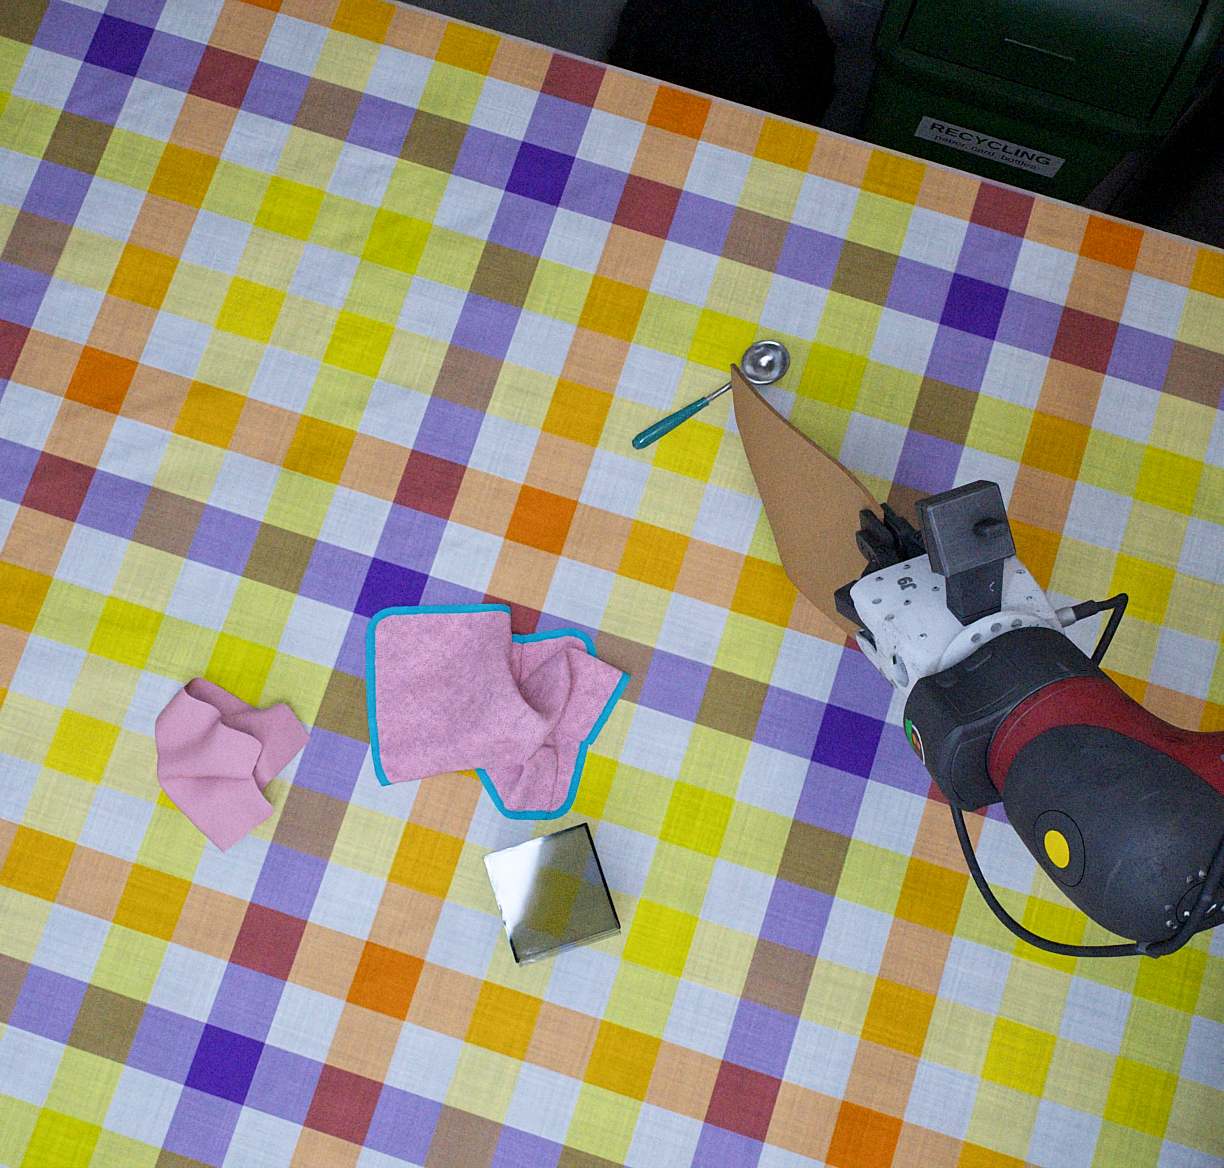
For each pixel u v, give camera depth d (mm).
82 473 1213
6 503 1208
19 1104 1123
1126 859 716
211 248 1250
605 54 2094
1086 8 1532
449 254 1250
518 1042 1133
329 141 1268
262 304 1241
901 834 1164
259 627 1191
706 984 1142
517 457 1218
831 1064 1132
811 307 1244
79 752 1172
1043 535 1209
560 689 1139
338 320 1239
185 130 1269
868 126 1799
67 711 1177
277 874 1155
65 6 1290
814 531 1106
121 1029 1133
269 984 1140
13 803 1164
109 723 1176
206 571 1199
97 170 1262
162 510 1208
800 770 1173
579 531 1207
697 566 1202
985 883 865
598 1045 1133
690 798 1168
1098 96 1591
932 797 1170
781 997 1141
